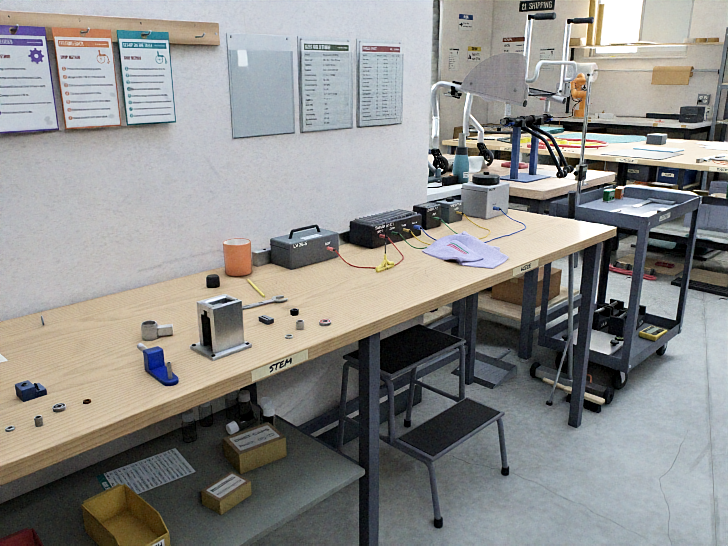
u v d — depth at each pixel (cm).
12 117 145.9
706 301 417.2
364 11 218.2
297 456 177.3
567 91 325.5
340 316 157.5
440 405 288.4
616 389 302.7
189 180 184.1
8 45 142.3
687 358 335.1
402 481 235.3
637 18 751.1
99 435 109.1
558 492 229.2
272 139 202.0
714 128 666.0
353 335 150.3
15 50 143.5
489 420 229.4
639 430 268.4
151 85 167.6
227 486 158.1
